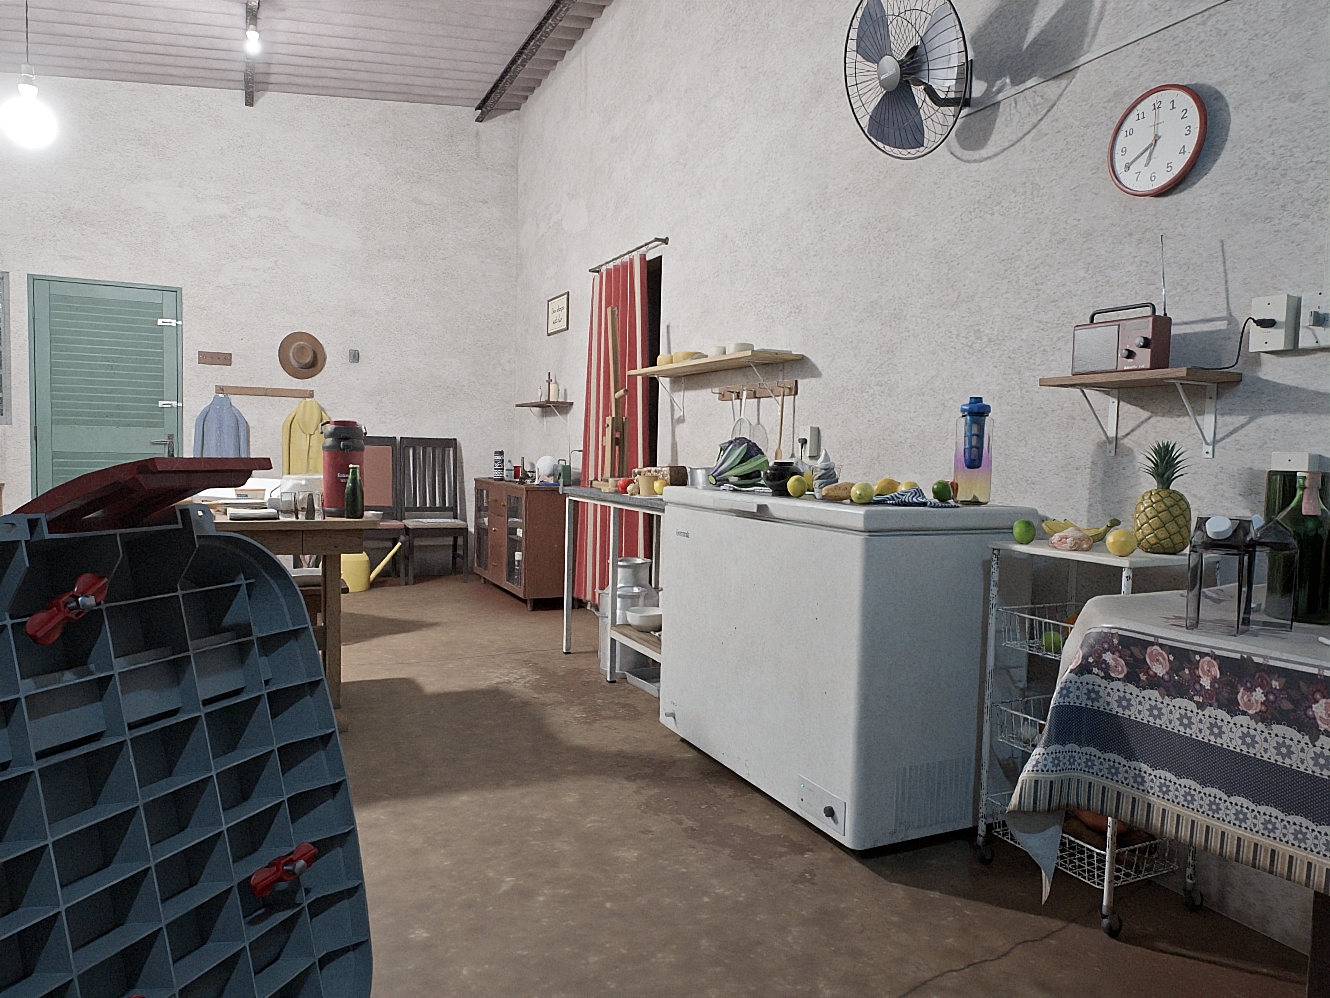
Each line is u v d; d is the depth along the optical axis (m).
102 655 0.738
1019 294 2.627
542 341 6.698
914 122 2.773
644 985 1.757
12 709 0.666
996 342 2.707
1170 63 2.201
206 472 0.706
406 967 1.796
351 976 0.897
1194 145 2.116
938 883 2.209
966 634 2.345
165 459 0.648
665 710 3.209
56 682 0.710
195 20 5.263
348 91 6.606
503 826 2.474
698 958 1.855
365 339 6.842
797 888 2.165
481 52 6.119
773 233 3.824
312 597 3.649
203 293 6.352
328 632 3.283
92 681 0.738
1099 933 1.995
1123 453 2.322
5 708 0.669
